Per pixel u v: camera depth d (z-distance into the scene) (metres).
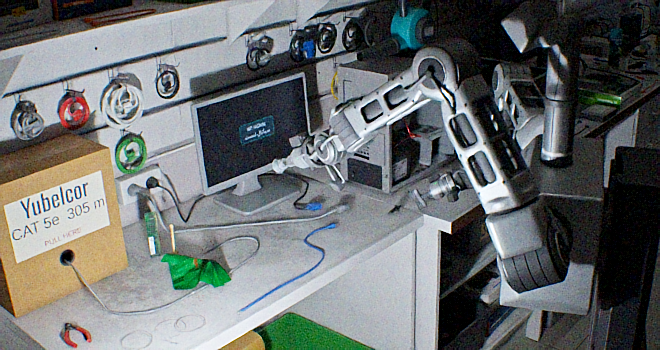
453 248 2.765
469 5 3.186
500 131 1.283
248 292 1.831
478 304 2.791
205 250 2.041
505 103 1.926
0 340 1.842
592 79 3.318
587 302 1.360
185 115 2.257
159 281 1.889
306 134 1.604
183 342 1.636
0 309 1.765
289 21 2.524
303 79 2.370
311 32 2.595
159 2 1.944
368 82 2.246
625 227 1.351
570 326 3.153
